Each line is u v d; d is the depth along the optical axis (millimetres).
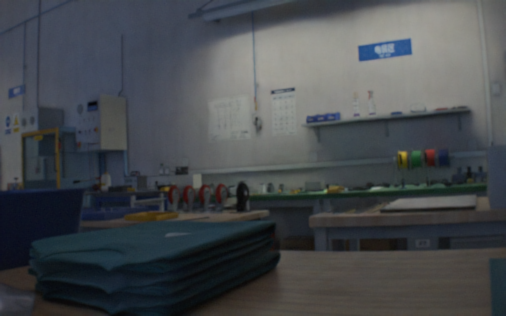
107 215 2569
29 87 7449
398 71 4613
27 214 1018
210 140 5668
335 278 690
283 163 5213
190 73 5823
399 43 4605
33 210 1034
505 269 585
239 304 587
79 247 670
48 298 626
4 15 7944
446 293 543
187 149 5831
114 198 5478
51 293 620
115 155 6421
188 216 2615
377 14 4717
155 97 6086
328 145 4967
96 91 6624
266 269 767
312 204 4217
